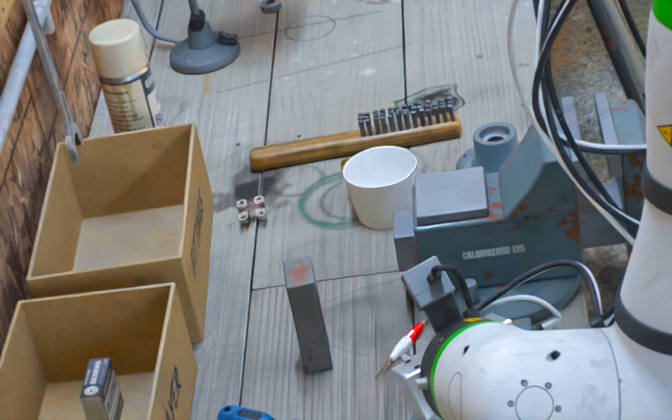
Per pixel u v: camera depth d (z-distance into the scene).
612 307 1.419
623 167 1.721
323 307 1.883
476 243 1.781
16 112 1.979
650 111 1.272
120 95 2.095
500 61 2.268
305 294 1.734
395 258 1.936
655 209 1.304
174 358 1.723
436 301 1.508
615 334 1.373
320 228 2.012
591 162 3.453
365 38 2.384
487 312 1.791
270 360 1.821
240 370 1.816
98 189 2.084
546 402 1.335
